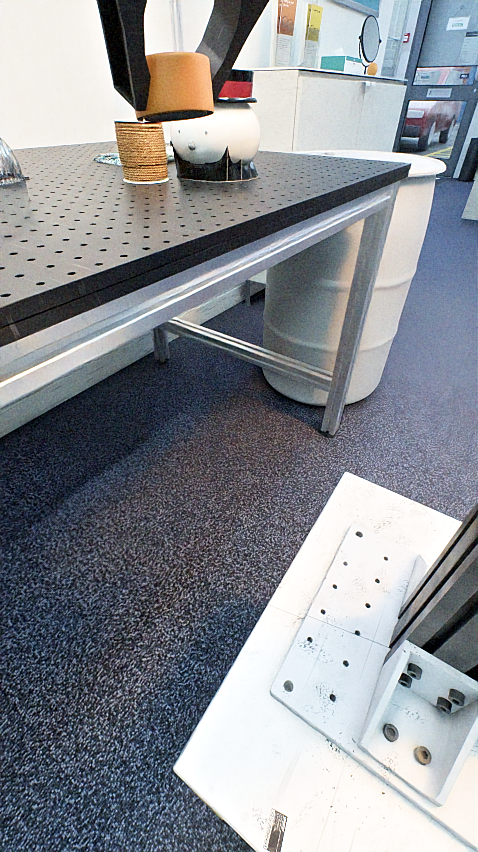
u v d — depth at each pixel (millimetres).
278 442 1229
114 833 574
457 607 228
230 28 269
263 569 897
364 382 1297
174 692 710
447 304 2073
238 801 270
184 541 952
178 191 510
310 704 305
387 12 2145
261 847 253
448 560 256
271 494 1068
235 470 1135
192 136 530
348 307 953
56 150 881
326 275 1036
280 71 1329
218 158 547
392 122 2064
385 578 386
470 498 1063
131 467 1141
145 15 1092
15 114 935
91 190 510
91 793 606
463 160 5309
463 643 245
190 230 360
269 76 1358
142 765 632
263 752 290
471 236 3118
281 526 988
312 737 297
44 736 660
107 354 1467
